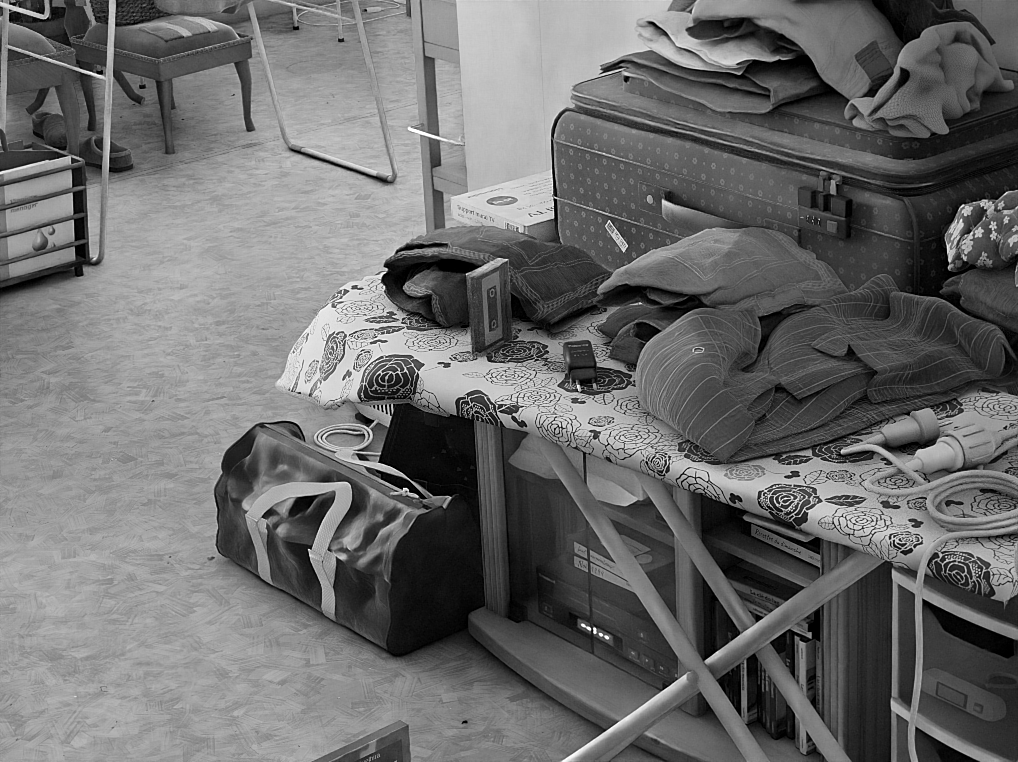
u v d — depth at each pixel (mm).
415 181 6302
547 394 2810
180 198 6268
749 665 3452
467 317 3068
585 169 3399
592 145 3372
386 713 3670
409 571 3794
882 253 2980
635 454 2648
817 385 2691
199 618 4002
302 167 6479
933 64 3011
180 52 6609
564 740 3566
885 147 2991
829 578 2709
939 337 2804
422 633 3855
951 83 3017
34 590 4135
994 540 2385
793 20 3125
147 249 5880
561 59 4125
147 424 4817
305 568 3948
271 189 6302
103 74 7572
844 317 2863
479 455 3769
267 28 8056
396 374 2917
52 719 3708
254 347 5198
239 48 6733
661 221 3300
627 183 3335
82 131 6944
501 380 2859
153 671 3837
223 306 5458
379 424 4753
